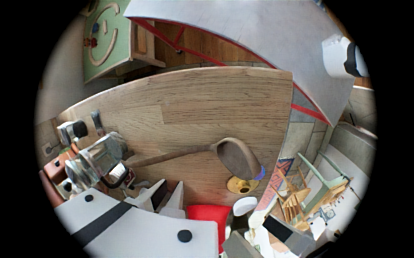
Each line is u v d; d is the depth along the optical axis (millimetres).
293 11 161
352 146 515
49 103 252
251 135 197
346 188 475
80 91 536
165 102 192
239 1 189
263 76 154
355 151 462
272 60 258
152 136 226
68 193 333
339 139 733
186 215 370
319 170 1047
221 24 235
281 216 1261
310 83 257
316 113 408
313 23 156
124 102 202
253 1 180
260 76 155
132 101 199
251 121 187
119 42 425
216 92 175
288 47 229
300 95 900
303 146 1122
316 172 757
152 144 235
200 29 268
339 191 428
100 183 221
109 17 334
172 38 852
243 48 282
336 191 450
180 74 170
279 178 1368
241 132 197
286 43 225
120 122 225
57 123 335
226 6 204
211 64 931
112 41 410
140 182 298
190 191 287
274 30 215
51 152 266
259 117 182
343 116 831
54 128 308
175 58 938
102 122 236
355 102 446
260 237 1906
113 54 458
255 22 216
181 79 173
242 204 256
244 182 235
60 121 311
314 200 669
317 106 289
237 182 246
